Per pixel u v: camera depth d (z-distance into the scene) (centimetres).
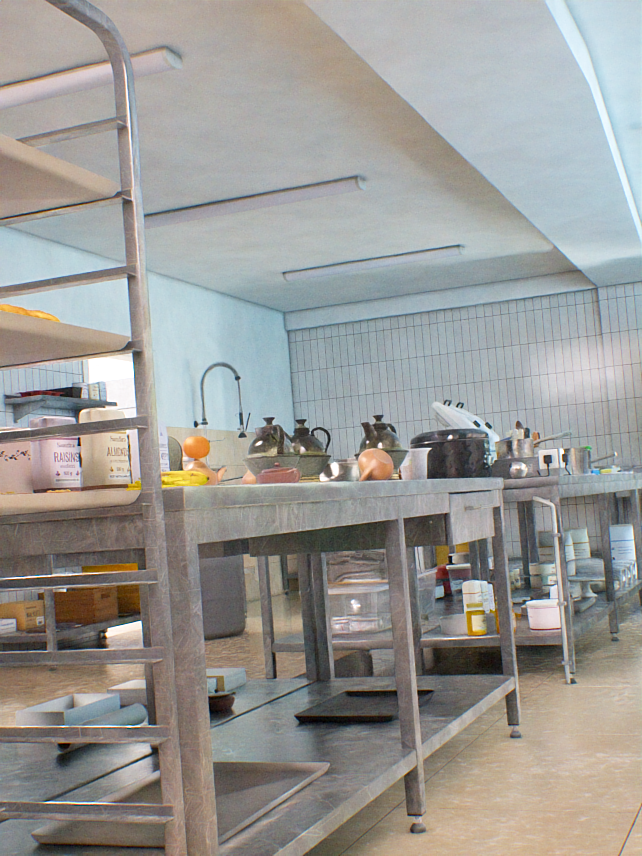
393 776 265.8
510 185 681.2
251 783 258.2
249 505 207.5
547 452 522.6
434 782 330.4
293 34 484.6
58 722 339.5
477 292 1097.1
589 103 545.6
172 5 448.3
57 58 490.6
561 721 402.5
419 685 377.8
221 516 198.2
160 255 873.7
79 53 487.1
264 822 226.6
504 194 700.8
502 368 1093.5
